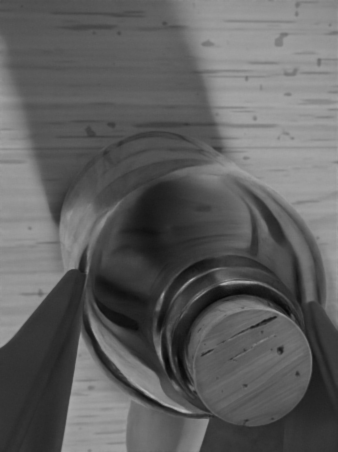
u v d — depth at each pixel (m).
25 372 0.134
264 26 0.234
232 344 0.139
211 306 0.146
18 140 0.231
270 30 0.234
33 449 0.131
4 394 0.129
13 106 0.230
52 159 0.233
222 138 0.237
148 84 0.233
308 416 0.151
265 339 0.139
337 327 0.248
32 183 0.233
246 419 0.141
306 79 0.237
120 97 0.232
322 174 0.241
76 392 0.243
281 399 0.141
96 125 0.233
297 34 0.235
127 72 0.232
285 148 0.239
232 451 0.215
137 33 0.230
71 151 0.233
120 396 0.244
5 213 0.233
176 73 0.233
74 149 0.233
